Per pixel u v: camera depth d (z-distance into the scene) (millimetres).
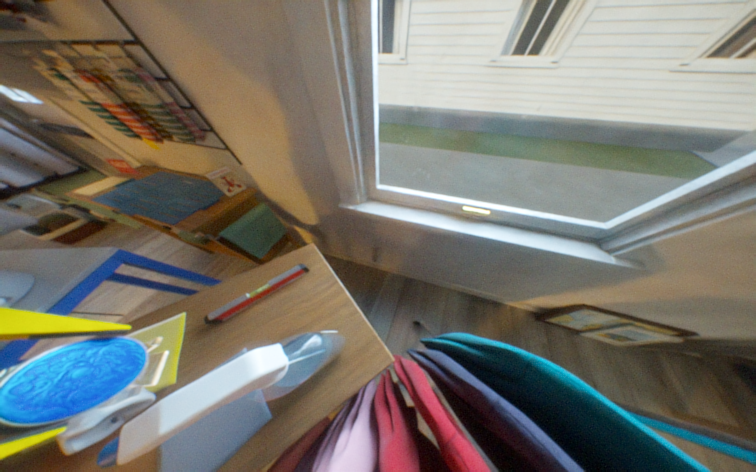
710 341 871
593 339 1111
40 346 1097
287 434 253
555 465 128
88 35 458
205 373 300
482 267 924
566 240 613
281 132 560
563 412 188
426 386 243
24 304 401
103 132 906
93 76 473
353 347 324
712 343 882
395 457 181
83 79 466
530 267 790
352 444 225
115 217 1630
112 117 581
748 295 557
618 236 552
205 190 869
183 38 411
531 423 151
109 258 505
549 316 1095
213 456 239
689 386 960
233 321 355
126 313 1227
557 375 171
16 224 383
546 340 1108
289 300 383
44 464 236
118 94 518
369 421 333
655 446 127
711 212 391
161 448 244
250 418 263
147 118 579
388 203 753
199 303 379
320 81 389
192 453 241
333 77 375
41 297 412
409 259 1124
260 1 319
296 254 464
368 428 302
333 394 281
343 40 332
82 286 456
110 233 1734
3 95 1007
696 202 412
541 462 134
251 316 361
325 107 435
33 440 77
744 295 562
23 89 654
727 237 412
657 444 127
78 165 1297
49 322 92
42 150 1164
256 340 332
